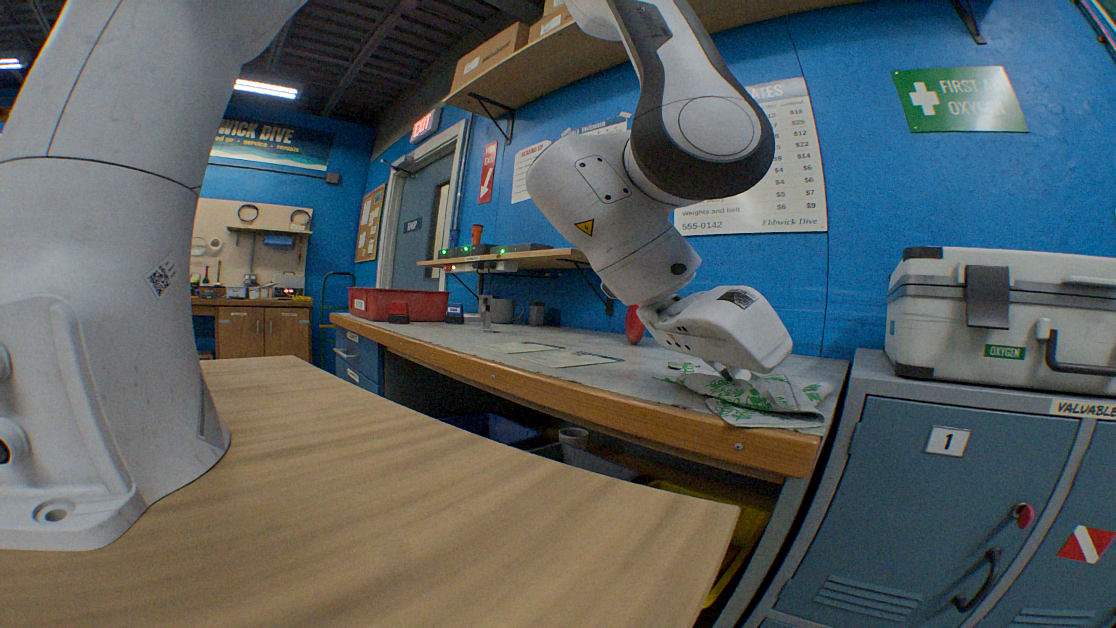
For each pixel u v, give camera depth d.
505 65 1.121
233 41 0.093
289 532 0.085
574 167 0.286
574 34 0.913
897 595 0.210
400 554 0.087
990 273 0.209
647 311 0.390
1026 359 0.182
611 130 1.113
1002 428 0.186
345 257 3.067
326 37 1.823
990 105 0.335
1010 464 0.168
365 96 2.882
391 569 0.079
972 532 0.177
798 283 0.733
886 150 0.553
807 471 0.222
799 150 0.700
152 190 0.086
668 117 0.195
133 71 0.058
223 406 0.180
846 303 0.653
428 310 1.118
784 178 0.736
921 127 0.478
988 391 0.206
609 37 0.285
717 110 0.185
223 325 1.962
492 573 0.084
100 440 0.059
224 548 0.067
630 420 0.343
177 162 0.095
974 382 0.229
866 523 0.276
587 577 0.084
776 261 0.770
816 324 0.702
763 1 0.605
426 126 2.071
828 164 0.659
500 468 0.158
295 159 2.599
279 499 0.102
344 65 2.291
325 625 0.051
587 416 0.382
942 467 0.229
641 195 0.300
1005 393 0.191
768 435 0.249
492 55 1.185
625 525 0.113
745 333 0.249
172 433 0.093
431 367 0.729
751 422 0.266
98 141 0.058
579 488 0.142
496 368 0.497
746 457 0.259
